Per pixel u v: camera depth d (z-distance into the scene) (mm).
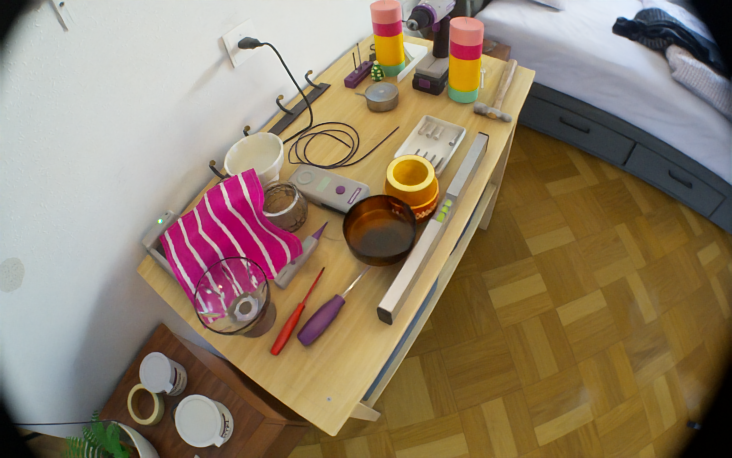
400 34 789
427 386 1163
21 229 401
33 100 349
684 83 1035
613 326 1141
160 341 746
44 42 321
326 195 657
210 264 596
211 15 582
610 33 1329
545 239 1411
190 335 926
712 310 1025
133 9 435
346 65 945
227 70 691
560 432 968
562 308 1233
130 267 666
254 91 790
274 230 608
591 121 1425
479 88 823
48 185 432
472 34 634
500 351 1190
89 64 416
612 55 1199
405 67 905
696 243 1231
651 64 1162
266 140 715
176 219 640
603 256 1316
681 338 1016
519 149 1708
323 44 917
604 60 1198
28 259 427
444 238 606
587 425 953
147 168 622
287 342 539
